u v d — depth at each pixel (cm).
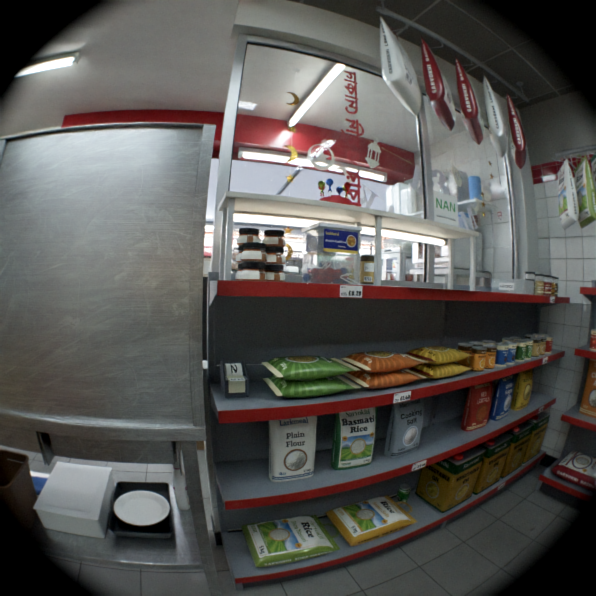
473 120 118.8
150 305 65.8
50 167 54.2
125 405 64.6
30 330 55.6
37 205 54.1
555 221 165.0
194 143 66.1
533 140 170.3
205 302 212.4
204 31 134.0
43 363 57.0
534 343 144.2
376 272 105.5
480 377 119.5
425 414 145.6
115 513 86.5
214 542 118.7
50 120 195.8
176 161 65.2
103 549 66.4
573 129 131.5
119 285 63.2
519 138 133.1
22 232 53.2
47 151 53.3
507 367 129.1
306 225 113.8
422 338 140.6
